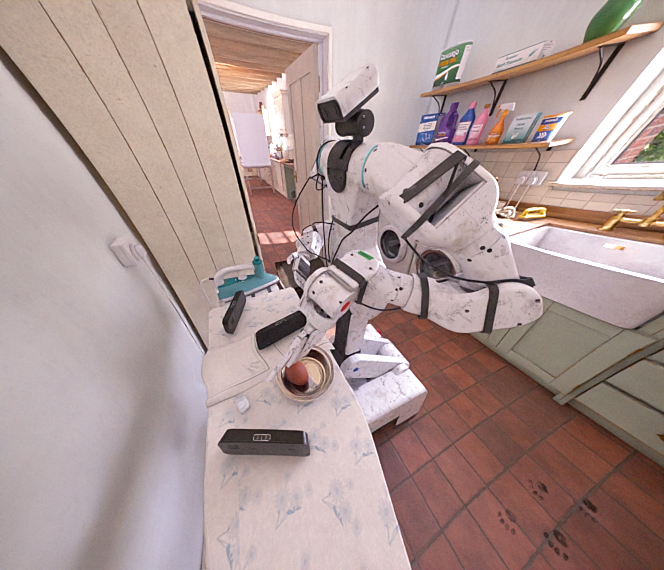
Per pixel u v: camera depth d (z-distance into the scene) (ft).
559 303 4.146
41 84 2.266
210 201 3.195
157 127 2.616
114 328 2.124
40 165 2.021
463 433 4.187
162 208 3.008
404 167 1.310
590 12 4.638
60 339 1.620
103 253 2.314
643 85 4.506
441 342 5.875
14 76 2.248
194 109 2.661
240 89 23.157
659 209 4.141
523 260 4.348
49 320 1.591
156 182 2.846
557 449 4.114
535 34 5.163
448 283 1.566
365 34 5.616
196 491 2.965
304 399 1.767
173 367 3.049
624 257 4.356
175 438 2.690
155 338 2.781
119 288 2.373
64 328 1.667
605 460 4.076
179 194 3.002
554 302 4.196
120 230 2.777
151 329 2.747
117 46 2.299
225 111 2.784
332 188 1.923
